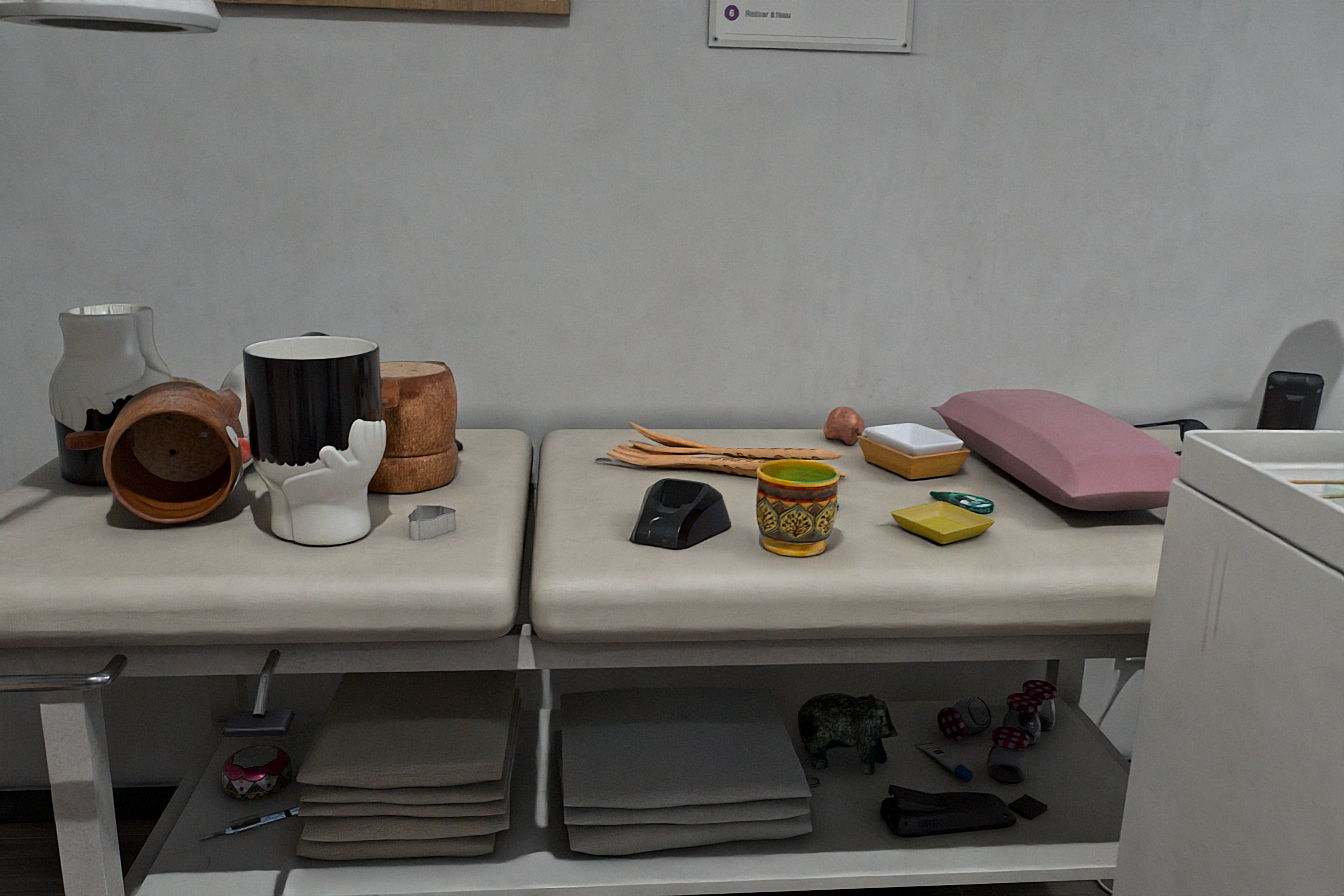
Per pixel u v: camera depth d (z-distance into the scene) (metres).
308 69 1.636
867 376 1.833
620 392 1.803
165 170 1.655
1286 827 0.929
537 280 1.745
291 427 1.182
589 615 1.181
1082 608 1.231
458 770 1.384
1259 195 1.813
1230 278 1.845
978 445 1.602
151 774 1.901
